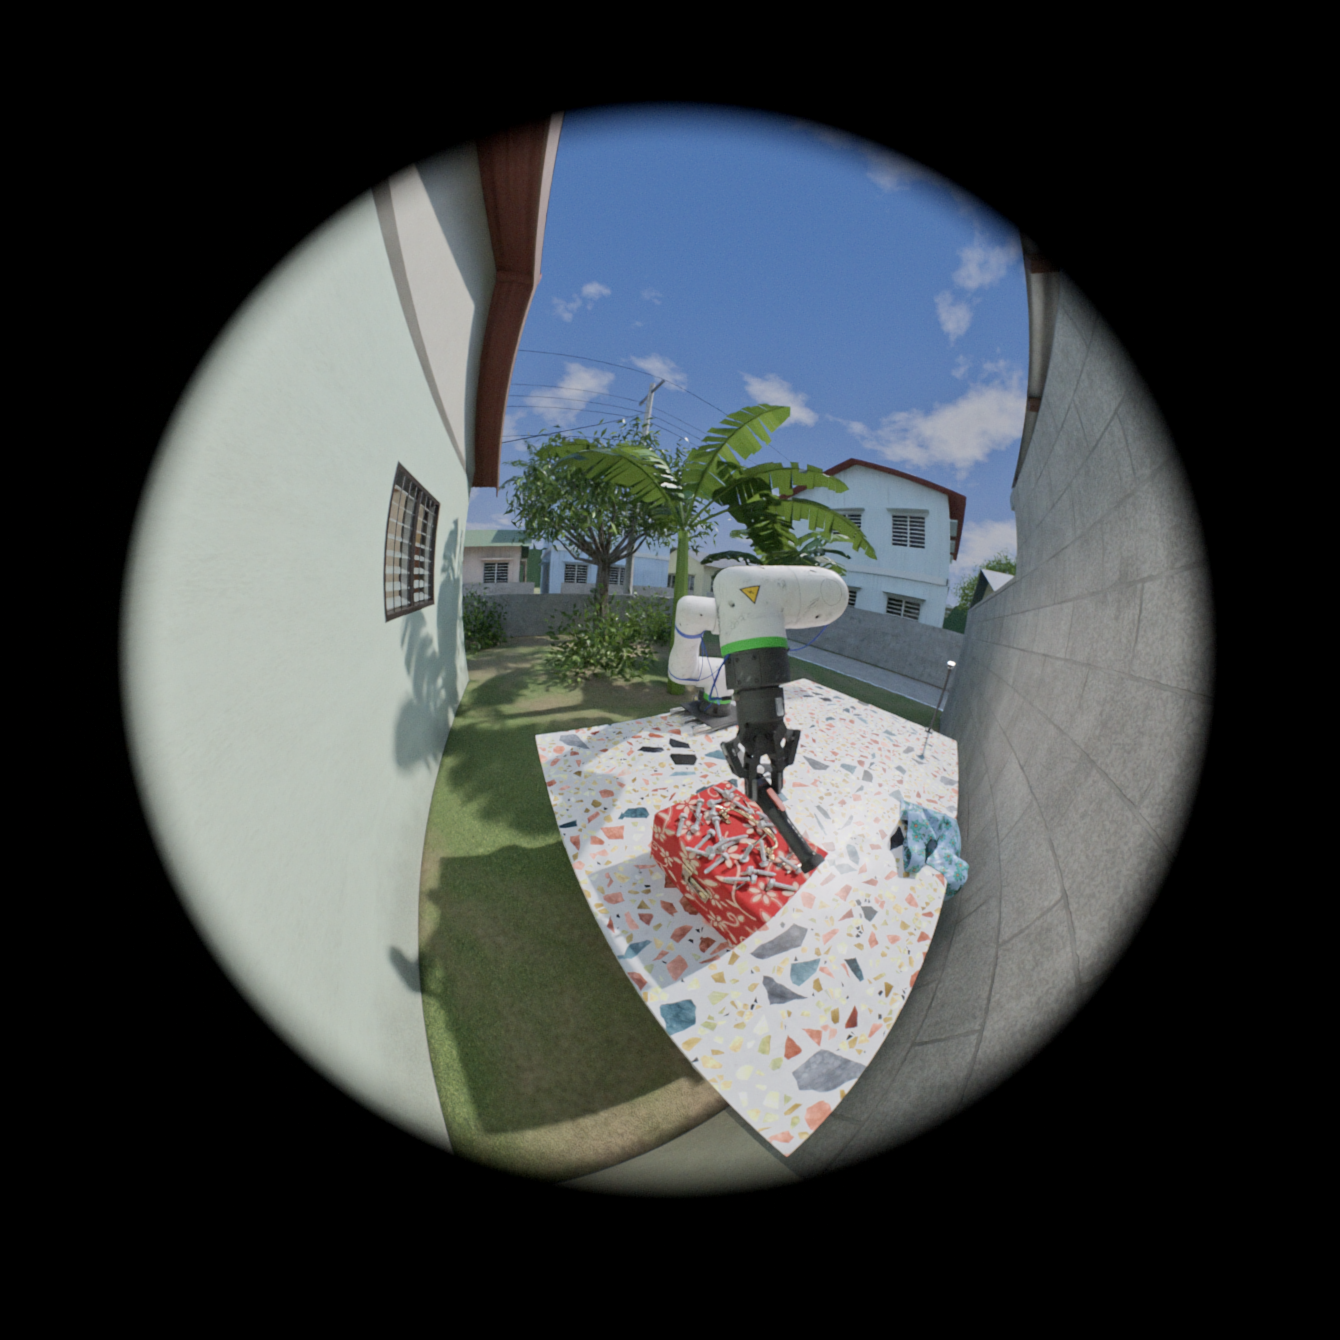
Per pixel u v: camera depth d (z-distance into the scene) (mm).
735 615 357
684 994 163
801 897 346
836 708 1368
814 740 1026
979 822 357
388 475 573
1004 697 556
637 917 323
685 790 730
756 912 236
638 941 269
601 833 535
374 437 352
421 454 819
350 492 353
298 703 210
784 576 355
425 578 1496
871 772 759
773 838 370
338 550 379
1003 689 591
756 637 339
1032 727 254
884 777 714
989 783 426
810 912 303
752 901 255
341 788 315
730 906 271
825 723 1184
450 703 1956
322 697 326
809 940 237
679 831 399
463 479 1853
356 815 339
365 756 518
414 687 1174
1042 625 277
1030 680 333
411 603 1186
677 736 1037
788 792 713
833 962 171
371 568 639
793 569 366
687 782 767
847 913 271
